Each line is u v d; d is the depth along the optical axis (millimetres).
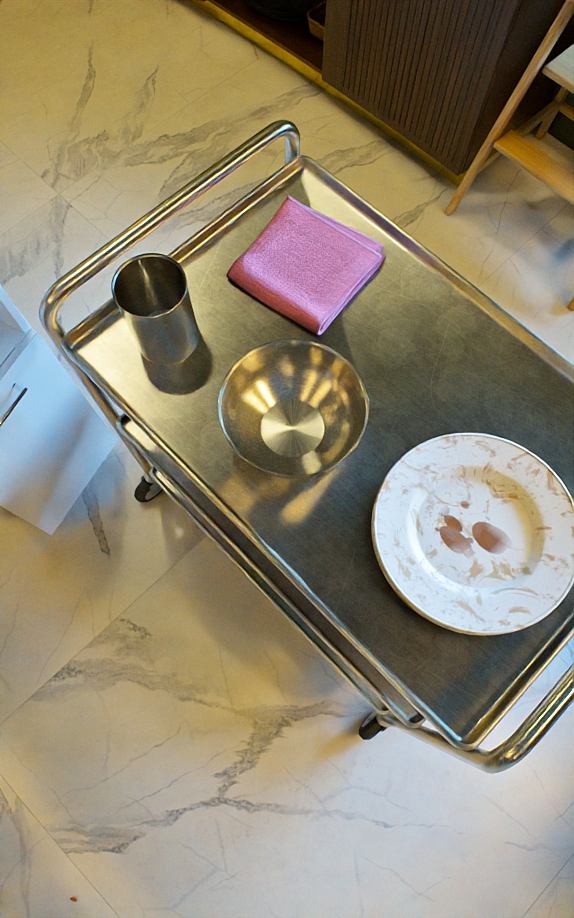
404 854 1435
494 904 1397
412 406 908
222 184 2052
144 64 2237
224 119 2144
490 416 903
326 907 1398
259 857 1434
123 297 864
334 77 2017
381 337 944
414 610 792
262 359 869
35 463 1341
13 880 1411
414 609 792
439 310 959
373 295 967
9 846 1435
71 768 1495
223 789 1483
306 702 1546
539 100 1956
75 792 1478
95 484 1724
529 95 1862
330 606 817
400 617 813
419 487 833
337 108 2161
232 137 2117
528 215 2015
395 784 1486
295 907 1398
